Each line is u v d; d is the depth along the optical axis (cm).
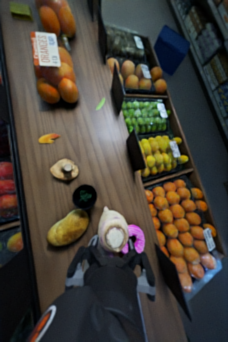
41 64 28.5
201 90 199.9
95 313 6.5
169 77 188.1
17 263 24.8
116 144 41.0
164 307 34.2
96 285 10.0
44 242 30.7
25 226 29.3
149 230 37.7
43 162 34.4
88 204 31.2
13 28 40.7
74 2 49.6
